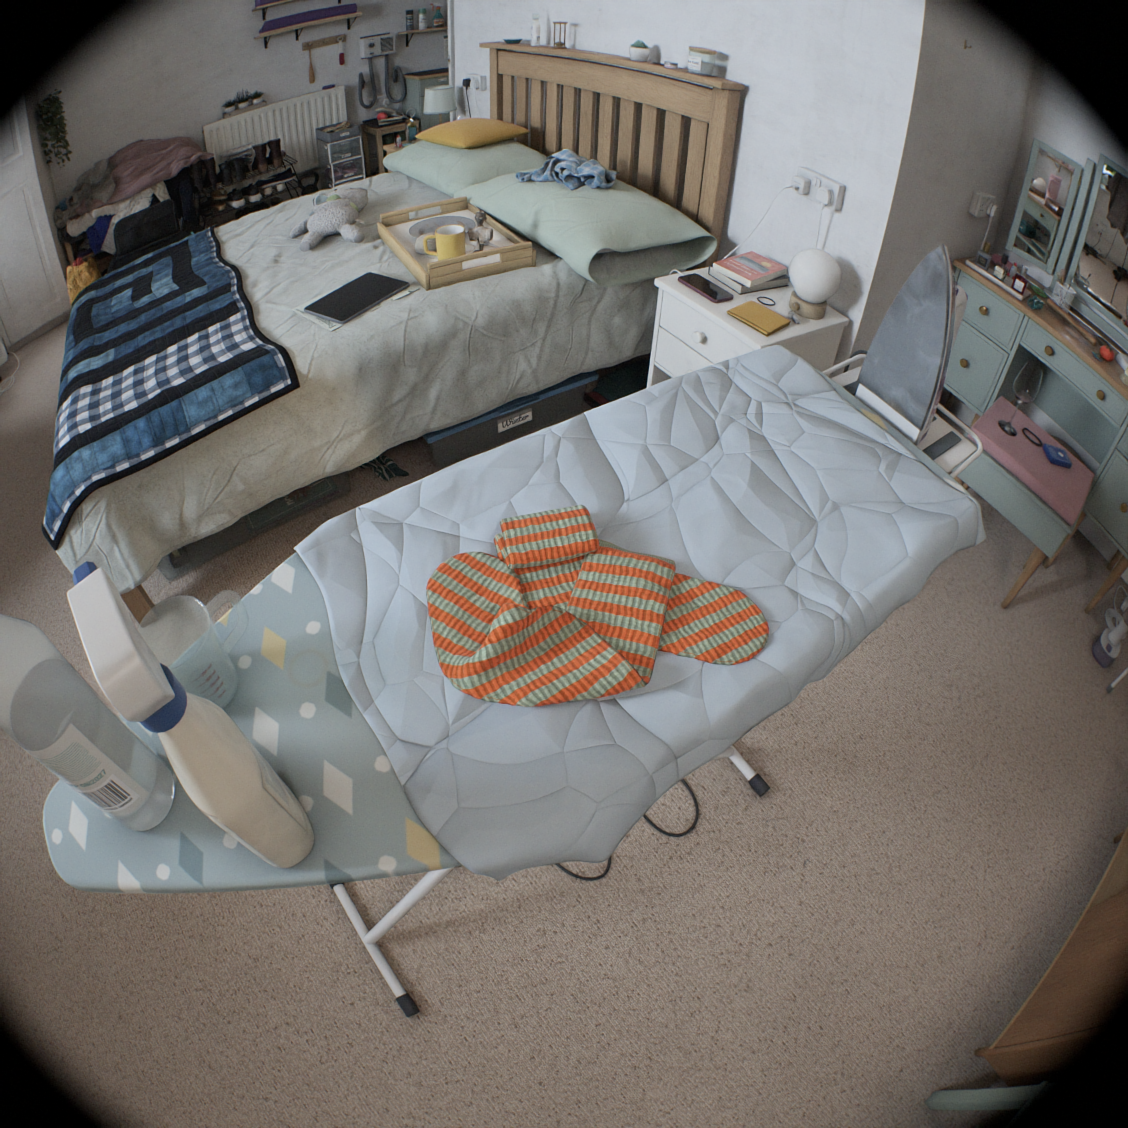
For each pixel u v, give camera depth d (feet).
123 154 8.407
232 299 5.327
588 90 6.219
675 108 5.352
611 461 2.367
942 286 2.068
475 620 1.911
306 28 9.368
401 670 1.821
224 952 3.586
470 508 2.208
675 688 1.802
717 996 3.570
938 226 4.876
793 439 2.491
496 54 7.028
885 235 4.526
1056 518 4.497
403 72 11.545
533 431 6.923
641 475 2.325
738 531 2.168
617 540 2.133
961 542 2.251
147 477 4.307
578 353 6.032
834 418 2.600
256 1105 2.856
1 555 5.766
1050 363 4.846
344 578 2.015
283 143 11.113
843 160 4.400
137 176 8.781
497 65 7.182
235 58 9.021
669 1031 3.426
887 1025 3.275
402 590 1.992
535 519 2.092
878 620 2.035
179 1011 3.218
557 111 6.909
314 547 2.071
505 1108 3.066
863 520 2.225
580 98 6.663
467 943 3.819
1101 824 4.000
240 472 4.805
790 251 5.512
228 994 3.385
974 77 3.495
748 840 4.285
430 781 1.617
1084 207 4.213
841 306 5.338
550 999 3.586
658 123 5.759
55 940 3.315
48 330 9.426
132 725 1.653
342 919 3.861
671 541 2.136
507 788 1.613
